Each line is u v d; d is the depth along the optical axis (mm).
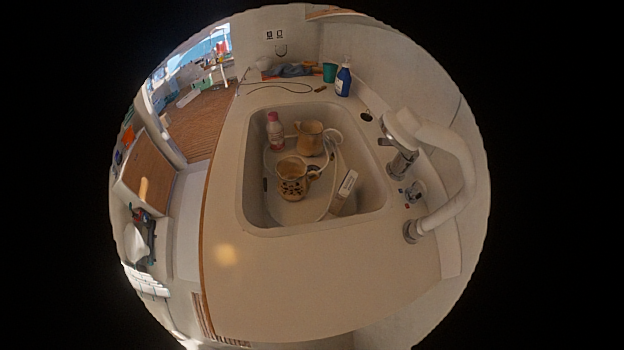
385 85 306
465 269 102
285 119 453
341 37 379
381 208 257
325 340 691
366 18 87
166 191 1125
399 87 255
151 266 768
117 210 500
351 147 400
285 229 241
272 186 416
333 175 432
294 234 238
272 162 455
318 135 388
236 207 259
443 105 144
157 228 961
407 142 106
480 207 92
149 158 843
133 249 491
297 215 377
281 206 389
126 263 420
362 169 359
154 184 934
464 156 71
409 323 231
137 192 680
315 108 433
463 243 135
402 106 277
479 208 96
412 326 207
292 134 505
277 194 404
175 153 1175
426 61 107
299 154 469
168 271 817
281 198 399
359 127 363
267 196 402
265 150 472
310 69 547
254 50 588
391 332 305
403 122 103
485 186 72
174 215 1136
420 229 193
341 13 119
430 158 234
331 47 517
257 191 362
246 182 303
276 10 280
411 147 108
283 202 394
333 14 151
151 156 871
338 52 479
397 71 230
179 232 1060
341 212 380
